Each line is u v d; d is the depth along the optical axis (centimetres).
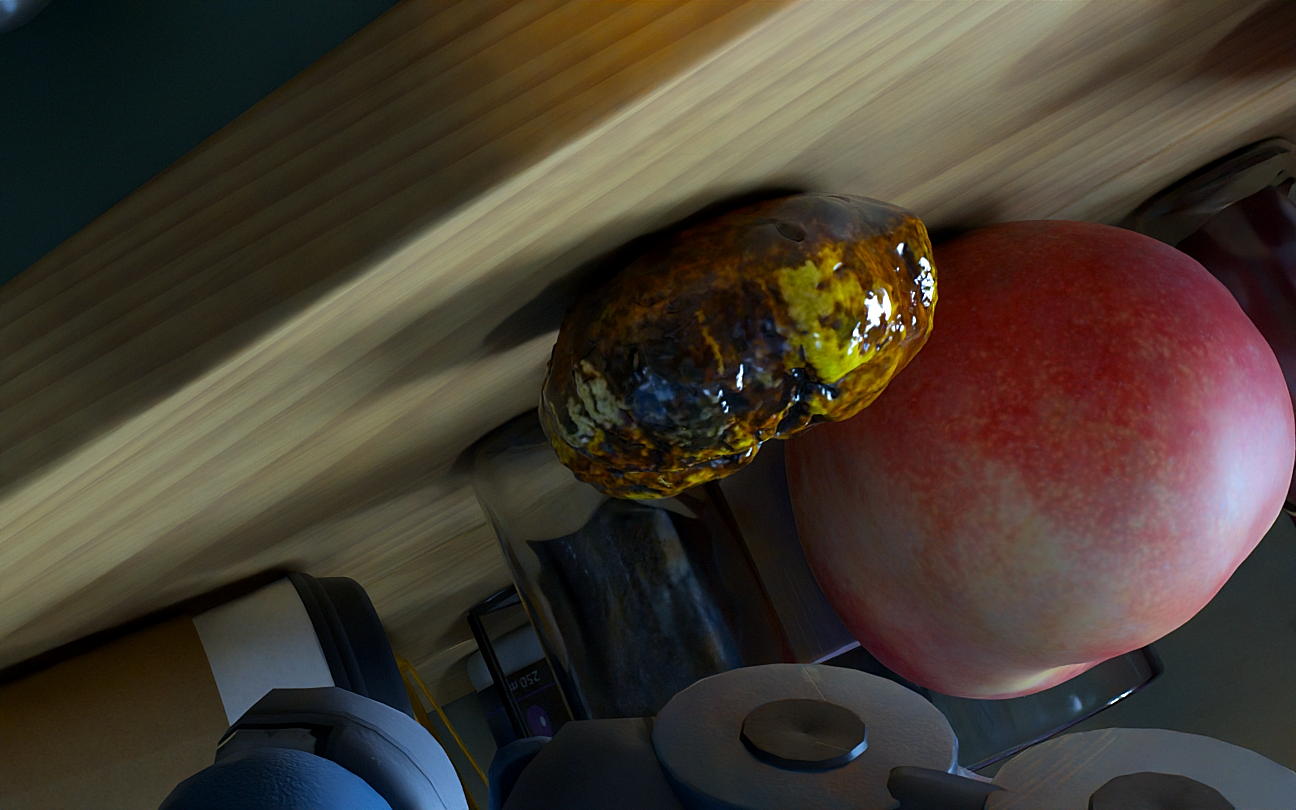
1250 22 30.1
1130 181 38.3
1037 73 27.5
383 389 28.9
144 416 25.2
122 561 32.6
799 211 26.3
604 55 21.7
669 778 13.4
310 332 24.7
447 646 65.3
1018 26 24.9
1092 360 31.4
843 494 33.7
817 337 25.6
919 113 26.9
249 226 24.2
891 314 26.2
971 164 31.1
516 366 31.0
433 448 34.3
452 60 22.8
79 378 25.5
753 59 21.9
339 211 23.5
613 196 24.6
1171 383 31.2
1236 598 71.5
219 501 31.4
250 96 28.8
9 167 31.3
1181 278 32.7
